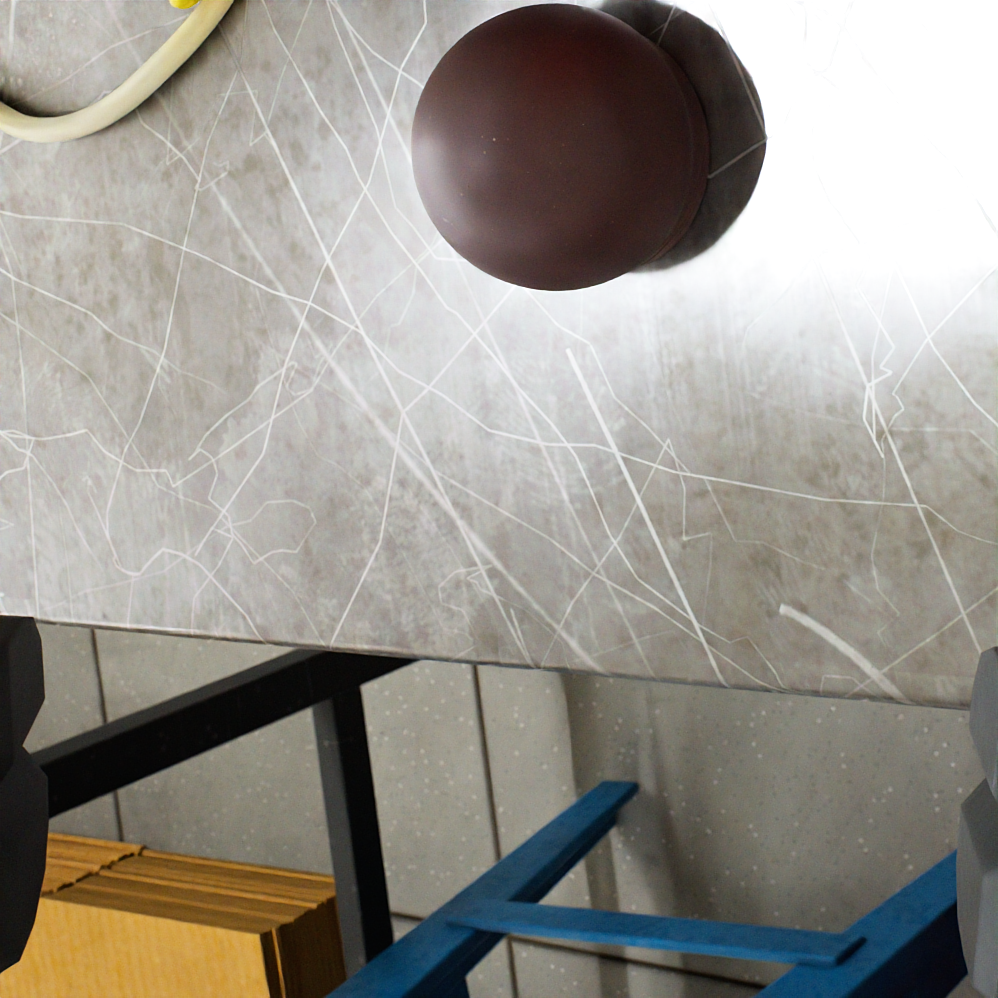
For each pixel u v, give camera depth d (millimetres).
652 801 1324
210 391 262
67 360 278
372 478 247
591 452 226
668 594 222
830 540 209
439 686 1425
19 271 282
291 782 1527
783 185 207
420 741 1442
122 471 274
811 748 1245
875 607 207
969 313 197
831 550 209
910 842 1212
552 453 229
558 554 231
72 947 1539
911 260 200
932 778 1197
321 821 1513
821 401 208
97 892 1551
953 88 195
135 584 275
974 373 197
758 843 1278
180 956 1465
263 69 249
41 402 283
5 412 288
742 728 1274
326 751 1207
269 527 258
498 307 232
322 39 243
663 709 1309
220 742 1126
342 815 1206
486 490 236
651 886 1333
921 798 1204
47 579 287
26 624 101
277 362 254
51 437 282
